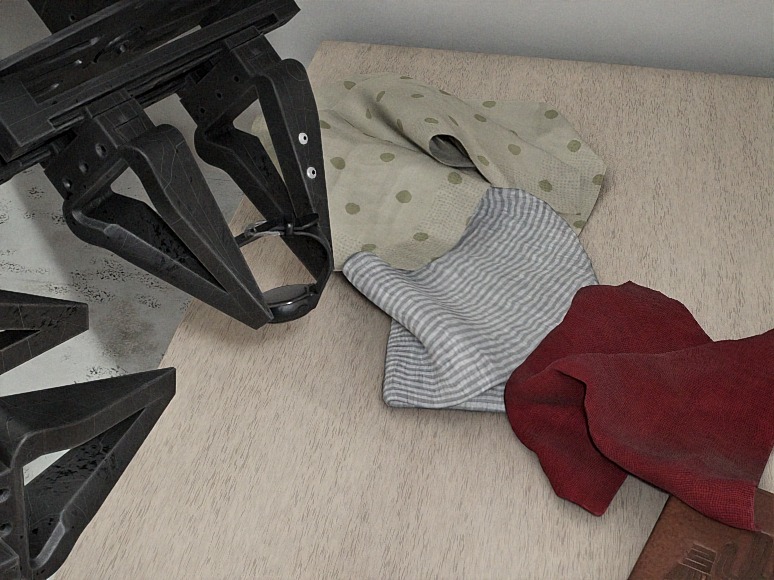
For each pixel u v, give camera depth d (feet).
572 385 1.782
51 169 1.291
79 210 1.311
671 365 1.876
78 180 1.276
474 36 2.897
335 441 1.814
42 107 1.185
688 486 1.611
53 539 1.063
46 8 1.329
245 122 3.172
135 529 1.675
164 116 3.207
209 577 1.608
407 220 2.183
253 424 1.843
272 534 1.669
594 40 2.846
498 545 1.653
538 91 2.694
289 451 1.797
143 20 1.338
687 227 2.267
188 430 1.832
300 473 1.761
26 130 1.161
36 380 2.410
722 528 1.600
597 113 2.614
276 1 1.486
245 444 1.809
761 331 2.021
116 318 2.569
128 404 1.114
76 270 2.706
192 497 1.723
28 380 2.410
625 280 2.135
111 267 2.715
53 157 1.280
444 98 2.388
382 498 1.722
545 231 2.209
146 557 1.635
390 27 2.923
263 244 2.222
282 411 1.866
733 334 2.015
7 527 1.002
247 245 2.219
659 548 1.574
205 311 2.064
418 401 1.845
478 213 2.269
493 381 1.832
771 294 2.102
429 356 1.906
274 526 1.680
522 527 1.679
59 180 1.293
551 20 2.835
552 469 1.734
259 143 1.495
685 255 2.195
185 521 1.687
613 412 1.761
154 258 1.315
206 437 1.820
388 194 2.210
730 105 2.646
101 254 2.755
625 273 2.151
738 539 1.584
